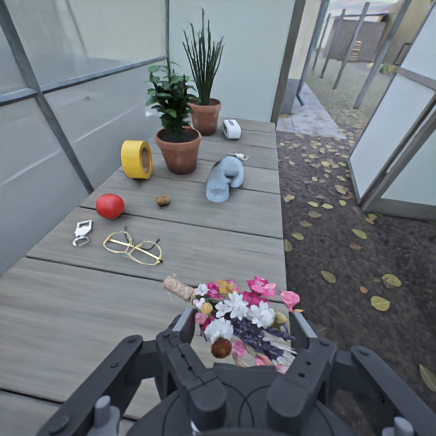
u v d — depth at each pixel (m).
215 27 1.038
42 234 0.574
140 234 0.463
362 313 1.070
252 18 0.993
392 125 1.548
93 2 0.592
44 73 0.521
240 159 0.760
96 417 0.070
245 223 0.512
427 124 1.195
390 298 1.143
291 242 1.399
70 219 0.482
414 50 1.535
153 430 0.064
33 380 0.269
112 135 0.800
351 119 3.614
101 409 0.071
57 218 0.616
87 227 0.460
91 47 0.632
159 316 0.337
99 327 0.319
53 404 0.255
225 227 0.497
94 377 0.084
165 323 0.330
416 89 1.363
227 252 0.442
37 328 0.313
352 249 1.390
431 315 1.063
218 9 0.990
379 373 0.088
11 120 0.465
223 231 0.487
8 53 0.438
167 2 0.994
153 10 0.915
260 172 0.700
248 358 0.303
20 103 0.481
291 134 2.884
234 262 0.425
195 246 0.449
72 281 0.371
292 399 0.066
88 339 0.307
